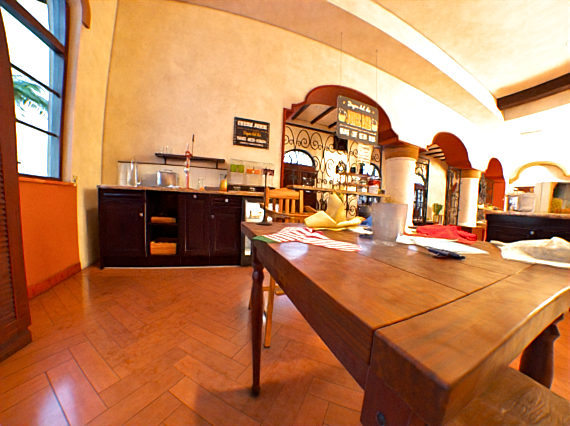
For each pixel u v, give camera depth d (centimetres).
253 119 334.2
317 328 36.1
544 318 18.5
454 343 13.6
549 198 193.0
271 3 285.4
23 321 90.8
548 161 613.0
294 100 357.2
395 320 17.5
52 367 82.8
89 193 229.7
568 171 570.8
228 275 254.9
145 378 92.3
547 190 195.1
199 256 266.7
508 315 16.7
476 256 43.7
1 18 82.6
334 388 99.9
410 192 488.6
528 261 36.9
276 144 352.1
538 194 205.6
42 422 62.0
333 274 29.6
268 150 347.8
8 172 83.9
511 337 13.8
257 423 79.2
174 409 79.4
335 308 21.6
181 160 299.7
